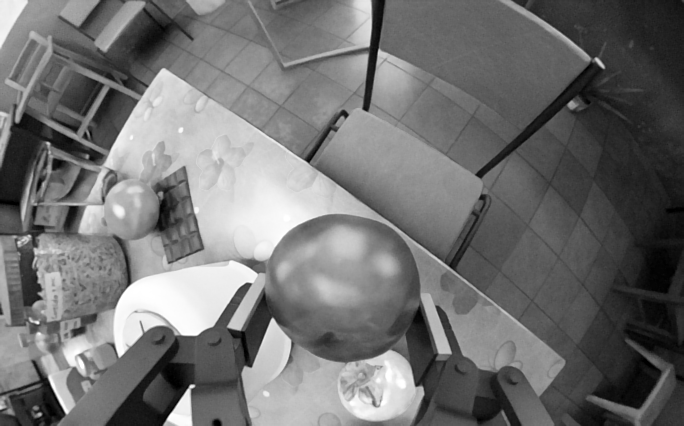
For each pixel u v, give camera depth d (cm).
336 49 108.2
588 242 84.6
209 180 28.9
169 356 5.7
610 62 62.8
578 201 86.9
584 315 81.8
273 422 25.7
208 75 117.9
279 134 108.4
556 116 90.8
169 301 13.8
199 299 15.0
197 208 28.9
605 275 81.1
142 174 30.9
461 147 97.2
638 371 65.8
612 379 71.5
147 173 30.7
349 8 109.5
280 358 21.4
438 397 5.4
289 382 25.8
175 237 28.5
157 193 29.5
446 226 51.7
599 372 75.0
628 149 81.2
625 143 81.8
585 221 85.6
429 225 52.2
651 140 66.4
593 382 75.0
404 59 38.3
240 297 9.3
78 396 22.5
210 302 15.5
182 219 28.8
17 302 11.0
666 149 57.6
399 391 17.8
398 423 23.6
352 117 56.2
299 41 111.4
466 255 94.1
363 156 55.2
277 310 7.8
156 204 26.2
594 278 82.4
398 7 29.0
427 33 30.7
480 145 96.1
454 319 24.0
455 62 32.6
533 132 33.5
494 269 91.9
